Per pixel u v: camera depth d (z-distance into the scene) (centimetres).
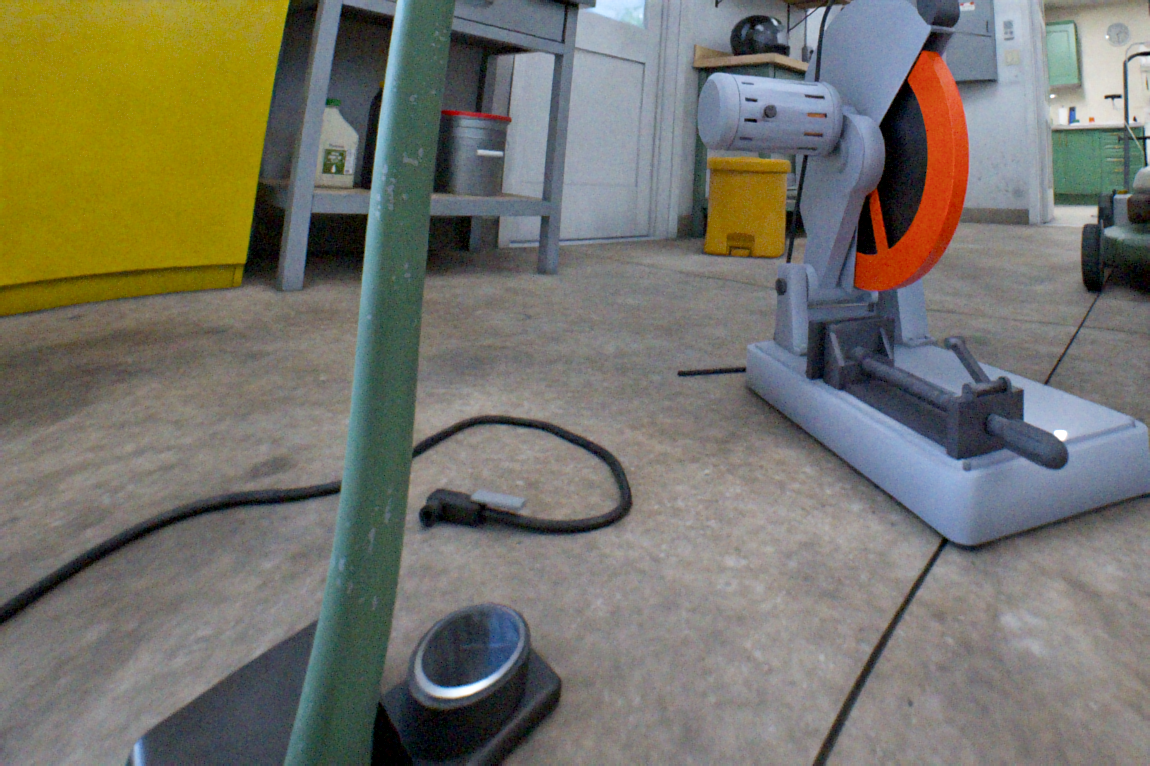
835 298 95.7
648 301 154.1
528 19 188.0
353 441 30.3
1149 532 53.0
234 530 47.5
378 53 197.2
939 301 162.5
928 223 79.8
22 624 40.3
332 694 27.5
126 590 42.0
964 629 41.1
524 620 36.2
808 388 76.6
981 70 455.3
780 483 62.1
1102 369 99.5
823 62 110.4
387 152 34.0
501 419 72.6
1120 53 702.2
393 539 29.9
